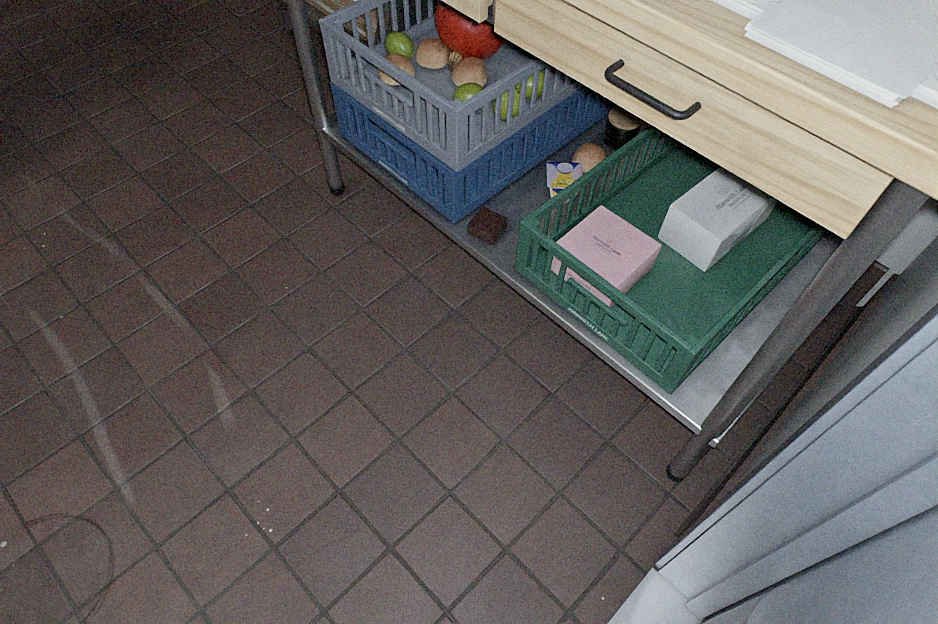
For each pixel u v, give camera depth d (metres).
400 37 1.375
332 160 1.614
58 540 1.197
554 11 0.782
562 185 1.355
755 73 0.599
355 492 1.264
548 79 1.277
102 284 1.534
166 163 1.774
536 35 0.827
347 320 1.495
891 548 0.604
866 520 0.657
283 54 2.073
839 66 0.567
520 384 1.409
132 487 1.257
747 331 1.228
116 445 1.305
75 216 1.654
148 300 1.511
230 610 1.137
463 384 1.408
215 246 1.609
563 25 0.784
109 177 1.737
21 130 1.837
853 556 0.681
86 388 1.377
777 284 1.295
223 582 1.163
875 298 1.388
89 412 1.345
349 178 1.760
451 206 1.323
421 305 1.523
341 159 1.803
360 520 1.232
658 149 1.452
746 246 1.340
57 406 1.353
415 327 1.487
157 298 1.515
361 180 1.757
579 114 1.473
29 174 1.736
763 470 0.767
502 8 0.842
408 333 1.477
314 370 1.415
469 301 1.533
